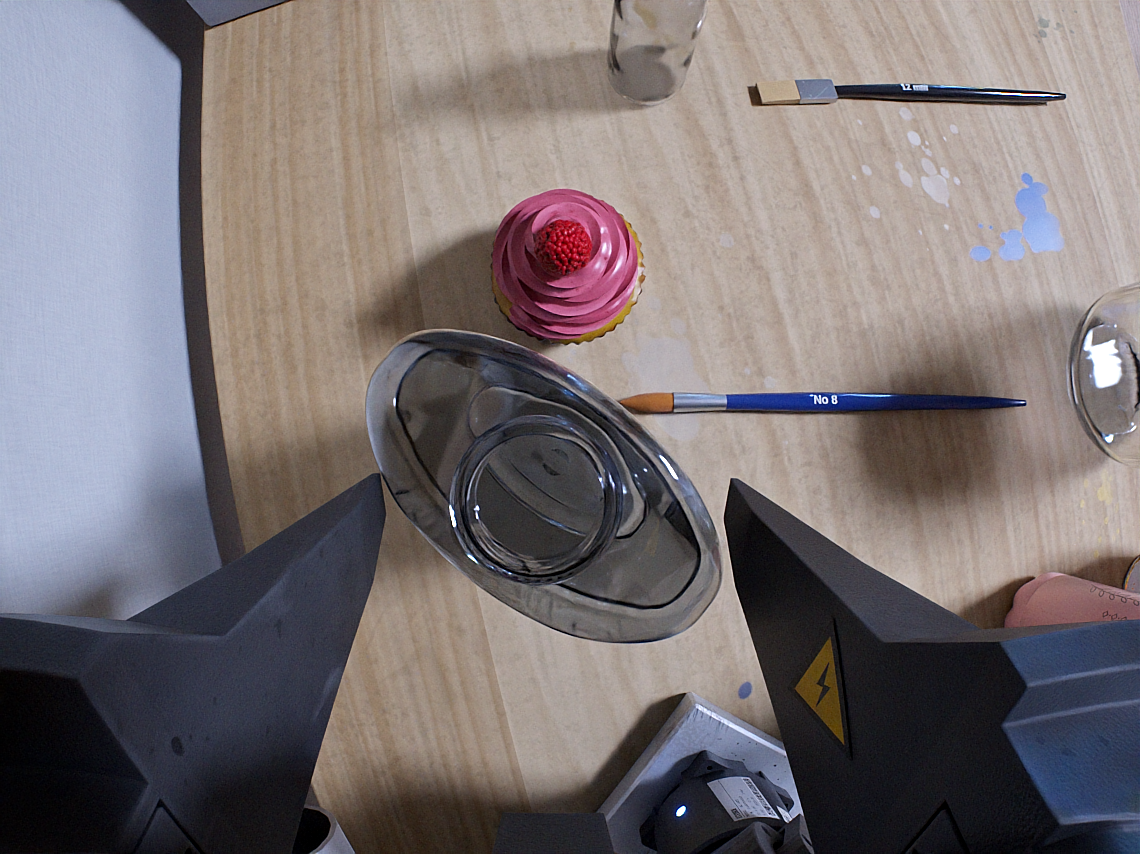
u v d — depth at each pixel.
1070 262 0.293
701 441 0.286
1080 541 0.289
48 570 0.177
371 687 0.280
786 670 0.098
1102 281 0.294
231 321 0.283
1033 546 0.288
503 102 0.288
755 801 0.226
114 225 0.245
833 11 0.294
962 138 0.293
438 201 0.286
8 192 0.180
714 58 0.291
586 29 0.290
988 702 0.052
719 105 0.290
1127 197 0.296
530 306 0.242
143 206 0.272
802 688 0.092
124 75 0.253
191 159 0.326
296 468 0.282
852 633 0.079
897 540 0.287
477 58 0.289
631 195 0.288
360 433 0.283
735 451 0.286
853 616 0.079
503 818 0.053
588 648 0.283
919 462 0.288
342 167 0.286
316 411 0.283
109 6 0.244
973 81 0.295
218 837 0.063
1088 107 0.297
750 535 0.112
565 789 0.281
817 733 0.087
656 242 0.288
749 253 0.289
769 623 0.104
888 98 0.293
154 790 0.052
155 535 0.251
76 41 0.220
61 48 0.211
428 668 0.281
